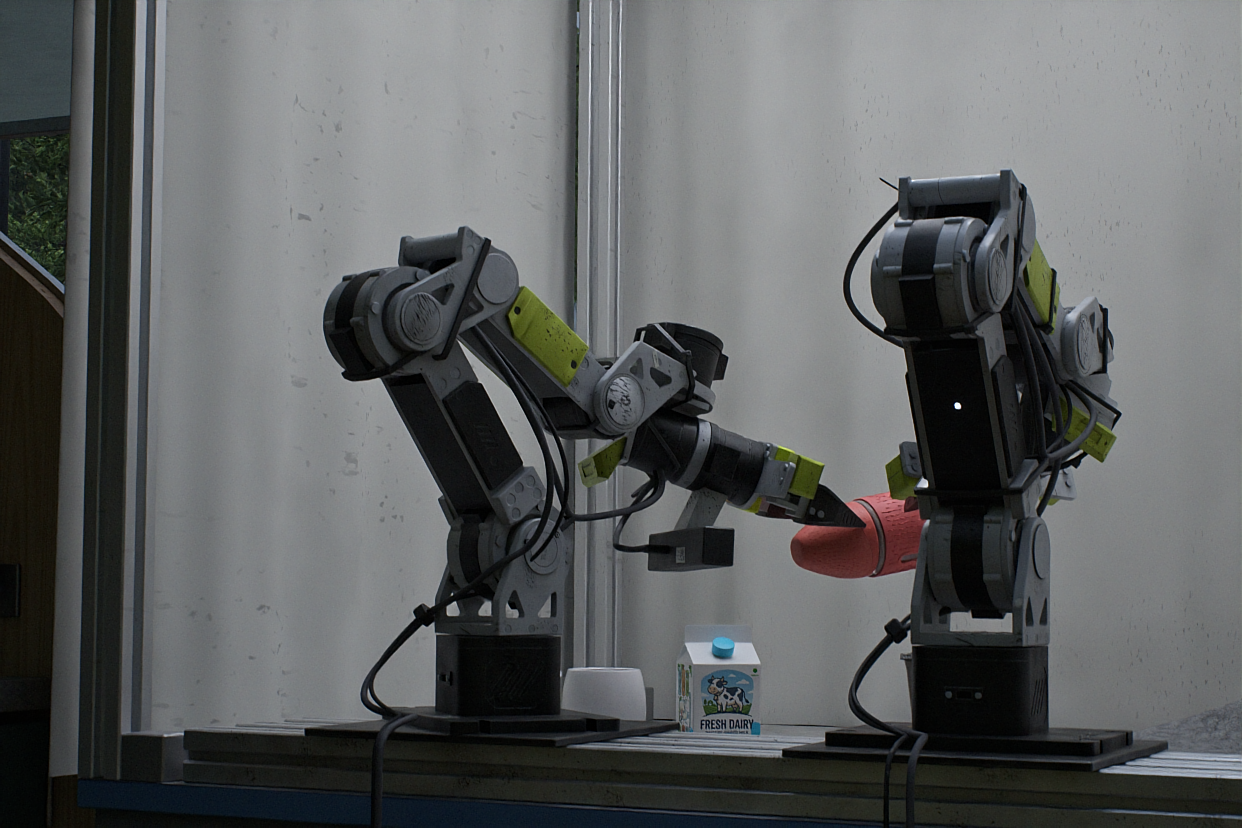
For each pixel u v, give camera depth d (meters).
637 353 1.774
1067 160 2.362
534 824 1.589
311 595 2.102
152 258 1.798
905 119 2.449
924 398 1.531
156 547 1.889
